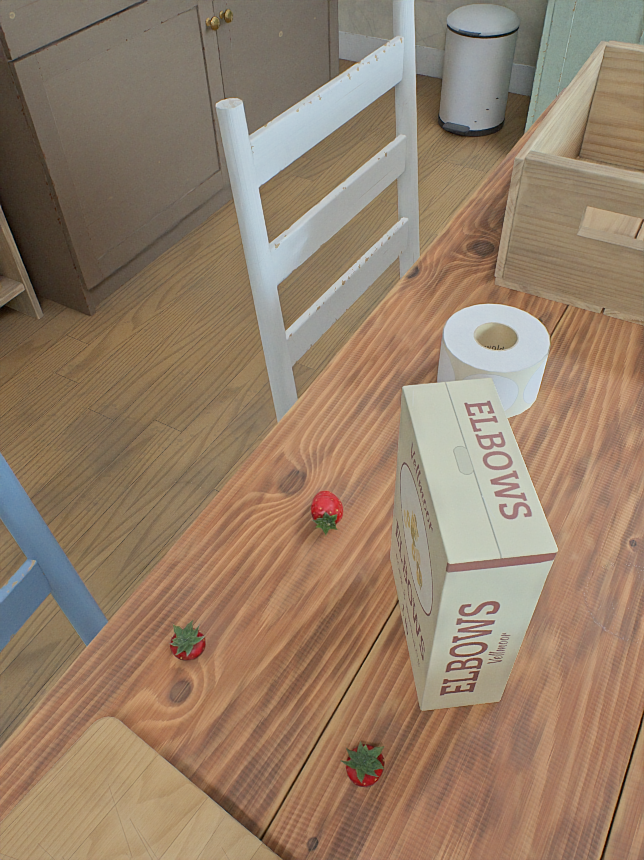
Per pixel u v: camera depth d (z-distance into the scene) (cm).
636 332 74.2
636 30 207.3
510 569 35.8
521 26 275.4
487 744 46.9
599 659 50.6
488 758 46.3
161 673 50.7
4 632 71.1
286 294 204.8
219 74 206.9
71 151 172.1
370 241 221.9
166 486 158.7
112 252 195.2
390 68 95.3
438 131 270.7
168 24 184.3
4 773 46.4
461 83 254.9
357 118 279.7
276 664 50.9
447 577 35.8
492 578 36.3
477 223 88.8
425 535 40.3
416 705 48.7
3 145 169.6
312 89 253.5
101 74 171.6
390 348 73.5
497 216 89.8
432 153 259.2
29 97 156.1
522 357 63.4
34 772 46.4
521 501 37.1
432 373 70.8
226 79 210.4
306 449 64.5
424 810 44.3
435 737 47.3
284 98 240.7
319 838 43.4
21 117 159.7
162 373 183.6
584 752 46.4
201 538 58.3
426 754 46.6
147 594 54.9
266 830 44.3
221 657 51.4
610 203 67.9
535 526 36.0
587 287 74.9
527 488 37.6
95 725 46.1
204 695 49.5
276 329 90.8
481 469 38.6
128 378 182.6
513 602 38.4
